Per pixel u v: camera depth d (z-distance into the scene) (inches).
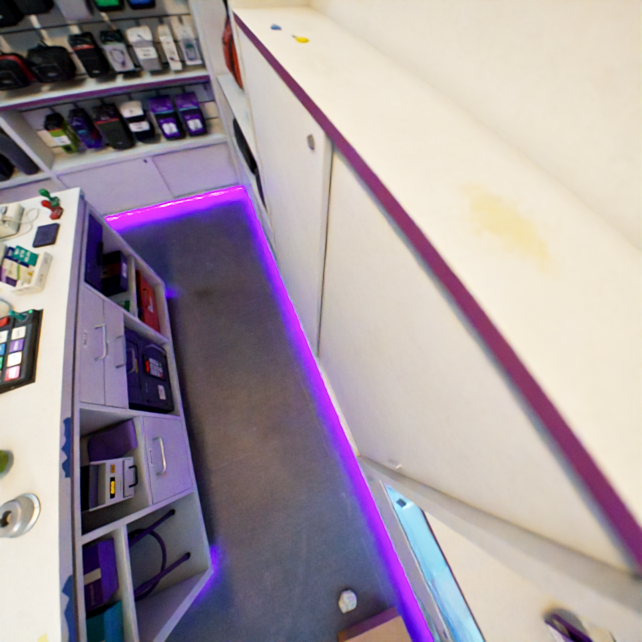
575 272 8.37
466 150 11.78
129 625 22.13
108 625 20.57
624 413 6.07
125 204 73.76
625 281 8.37
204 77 56.61
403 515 30.60
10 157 52.57
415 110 13.54
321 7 23.15
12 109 46.81
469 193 10.07
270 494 47.23
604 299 7.88
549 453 7.88
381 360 19.95
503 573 17.42
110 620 20.93
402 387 17.77
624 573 6.49
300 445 51.81
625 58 7.80
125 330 41.62
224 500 46.17
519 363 6.84
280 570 41.72
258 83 23.78
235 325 63.91
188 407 53.73
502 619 16.11
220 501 46.04
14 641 15.38
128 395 36.47
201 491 46.56
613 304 7.81
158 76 54.65
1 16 37.65
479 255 8.40
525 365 6.67
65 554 18.60
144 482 32.21
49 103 53.79
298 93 14.92
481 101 13.01
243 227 80.53
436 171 10.66
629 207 9.13
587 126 9.44
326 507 46.83
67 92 49.21
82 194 39.02
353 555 43.45
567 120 9.97
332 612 39.41
